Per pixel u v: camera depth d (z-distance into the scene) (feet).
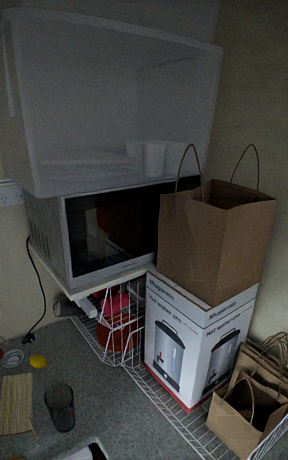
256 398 2.536
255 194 2.439
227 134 2.702
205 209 2.026
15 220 3.391
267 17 2.030
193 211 2.117
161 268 2.715
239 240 2.211
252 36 2.197
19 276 3.675
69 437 2.615
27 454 2.427
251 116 2.435
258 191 2.410
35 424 2.731
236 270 2.280
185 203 2.149
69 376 3.335
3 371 3.369
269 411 2.443
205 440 2.571
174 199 2.248
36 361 3.356
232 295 2.361
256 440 2.120
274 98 2.210
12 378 3.236
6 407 2.869
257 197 2.429
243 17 2.202
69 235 2.227
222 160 2.832
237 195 2.603
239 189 2.581
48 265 2.944
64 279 2.542
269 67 2.164
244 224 2.203
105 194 2.289
